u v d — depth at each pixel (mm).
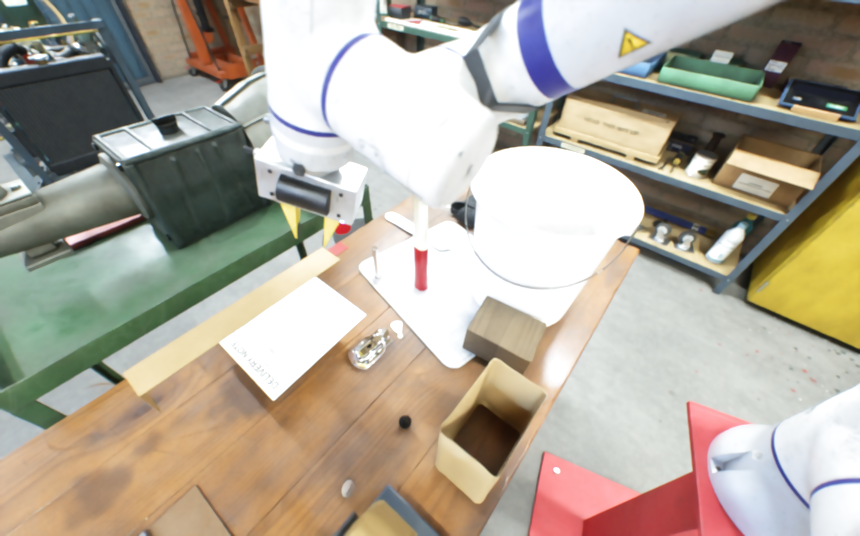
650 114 1667
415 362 629
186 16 3254
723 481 514
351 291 741
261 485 487
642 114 1663
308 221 814
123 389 575
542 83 329
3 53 1384
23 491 472
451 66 309
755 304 1743
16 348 597
